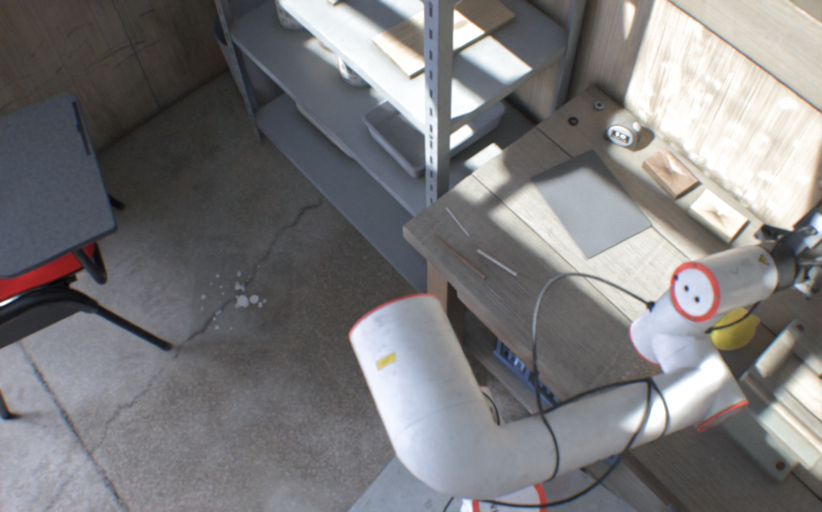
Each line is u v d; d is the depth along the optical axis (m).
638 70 1.544
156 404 2.146
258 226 2.423
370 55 1.590
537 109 1.927
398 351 0.863
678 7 1.352
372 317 0.889
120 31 2.289
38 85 2.207
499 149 1.917
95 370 2.194
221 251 2.382
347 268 2.351
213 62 2.663
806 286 1.075
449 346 0.880
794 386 1.156
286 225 2.424
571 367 1.369
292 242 2.395
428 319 0.887
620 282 1.449
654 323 1.056
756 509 1.242
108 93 2.422
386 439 2.100
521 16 1.642
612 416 0.914
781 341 1.179
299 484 2.040
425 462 0.826
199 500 2.018
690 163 1.579
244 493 2.028
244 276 2.340
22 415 2.127
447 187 1.670
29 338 2.242
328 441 2.098
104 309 1.956
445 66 1.330
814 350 1.197
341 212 2.318
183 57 2.547
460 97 1.534
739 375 1.357
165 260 2.368
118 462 2.065
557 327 1.406
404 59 1.565
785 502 1.246
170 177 2.516
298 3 1.667
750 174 1.467
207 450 2.084
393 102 1.552
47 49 2.145
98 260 1.884
